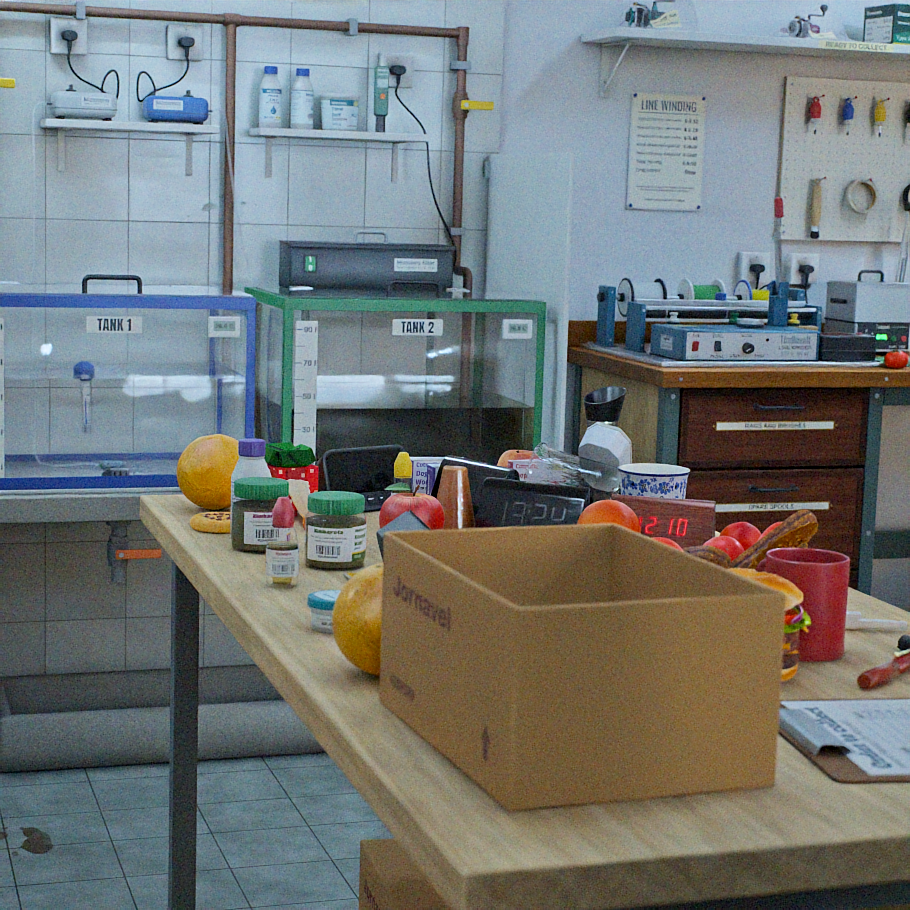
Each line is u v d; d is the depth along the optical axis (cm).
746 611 136.8
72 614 463.1
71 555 460.9
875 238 516.3
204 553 221.5
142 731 412.6
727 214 503.7
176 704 259.8
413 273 458.9
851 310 494.1
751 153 503.2
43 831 369.6
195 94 454.1
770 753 139.3
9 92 440.7
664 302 475.0
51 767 407.5
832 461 453.3
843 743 147.5
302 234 467.2
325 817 383.1
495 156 474.3
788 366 452.2
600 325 484.3
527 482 232.5
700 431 441.4
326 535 212.7
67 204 448.5
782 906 132.7
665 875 124.8
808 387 477.5
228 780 404.9
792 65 503.2
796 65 503.6
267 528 221.8
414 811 131.9
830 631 178.1
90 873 348.0
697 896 125.8
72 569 461.5
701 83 495.9
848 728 154.7
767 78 501.5
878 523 532.0
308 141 464.3
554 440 436.1
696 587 150.5
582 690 132.8
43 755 406.6
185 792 262.0
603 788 134.6
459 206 473.7
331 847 365.7
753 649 137.5
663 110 493.0
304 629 185.0
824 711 159.6
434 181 475.7
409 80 466.7
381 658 158.8
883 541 525.8
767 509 449.9
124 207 452.7
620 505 221.1
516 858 123.1
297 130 449.3
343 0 461.8
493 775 134.9
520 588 162.7
